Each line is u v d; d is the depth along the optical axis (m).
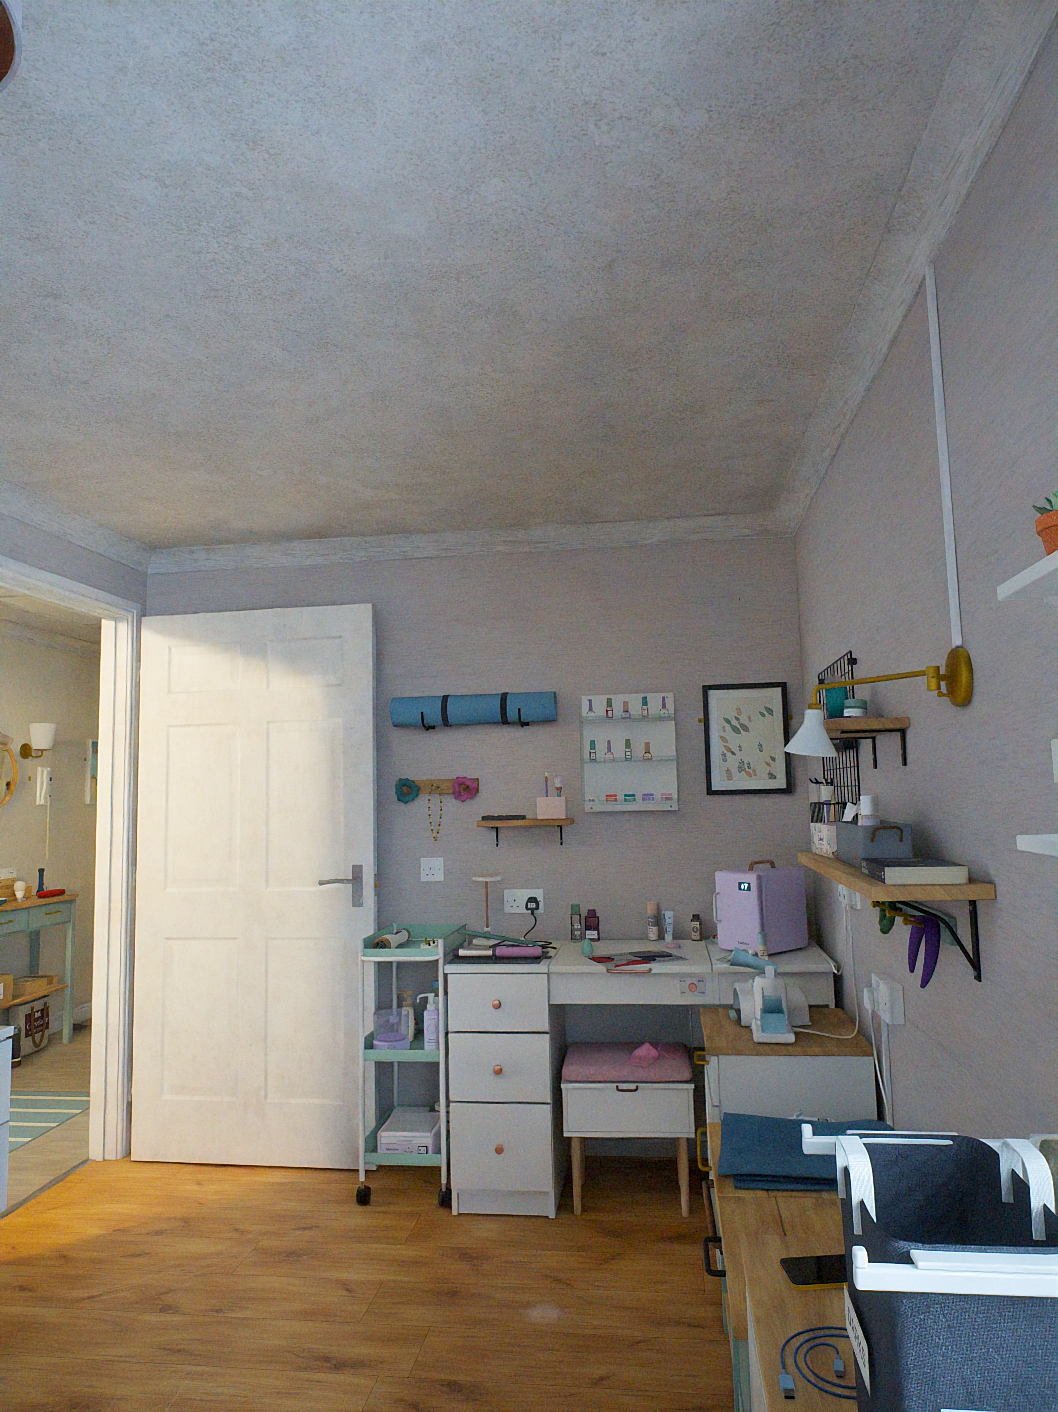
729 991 2.761
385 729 3.477
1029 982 1.311
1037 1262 0.671
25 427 2.402
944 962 1.715
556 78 1.275
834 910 2.833
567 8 1.161
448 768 3.431
